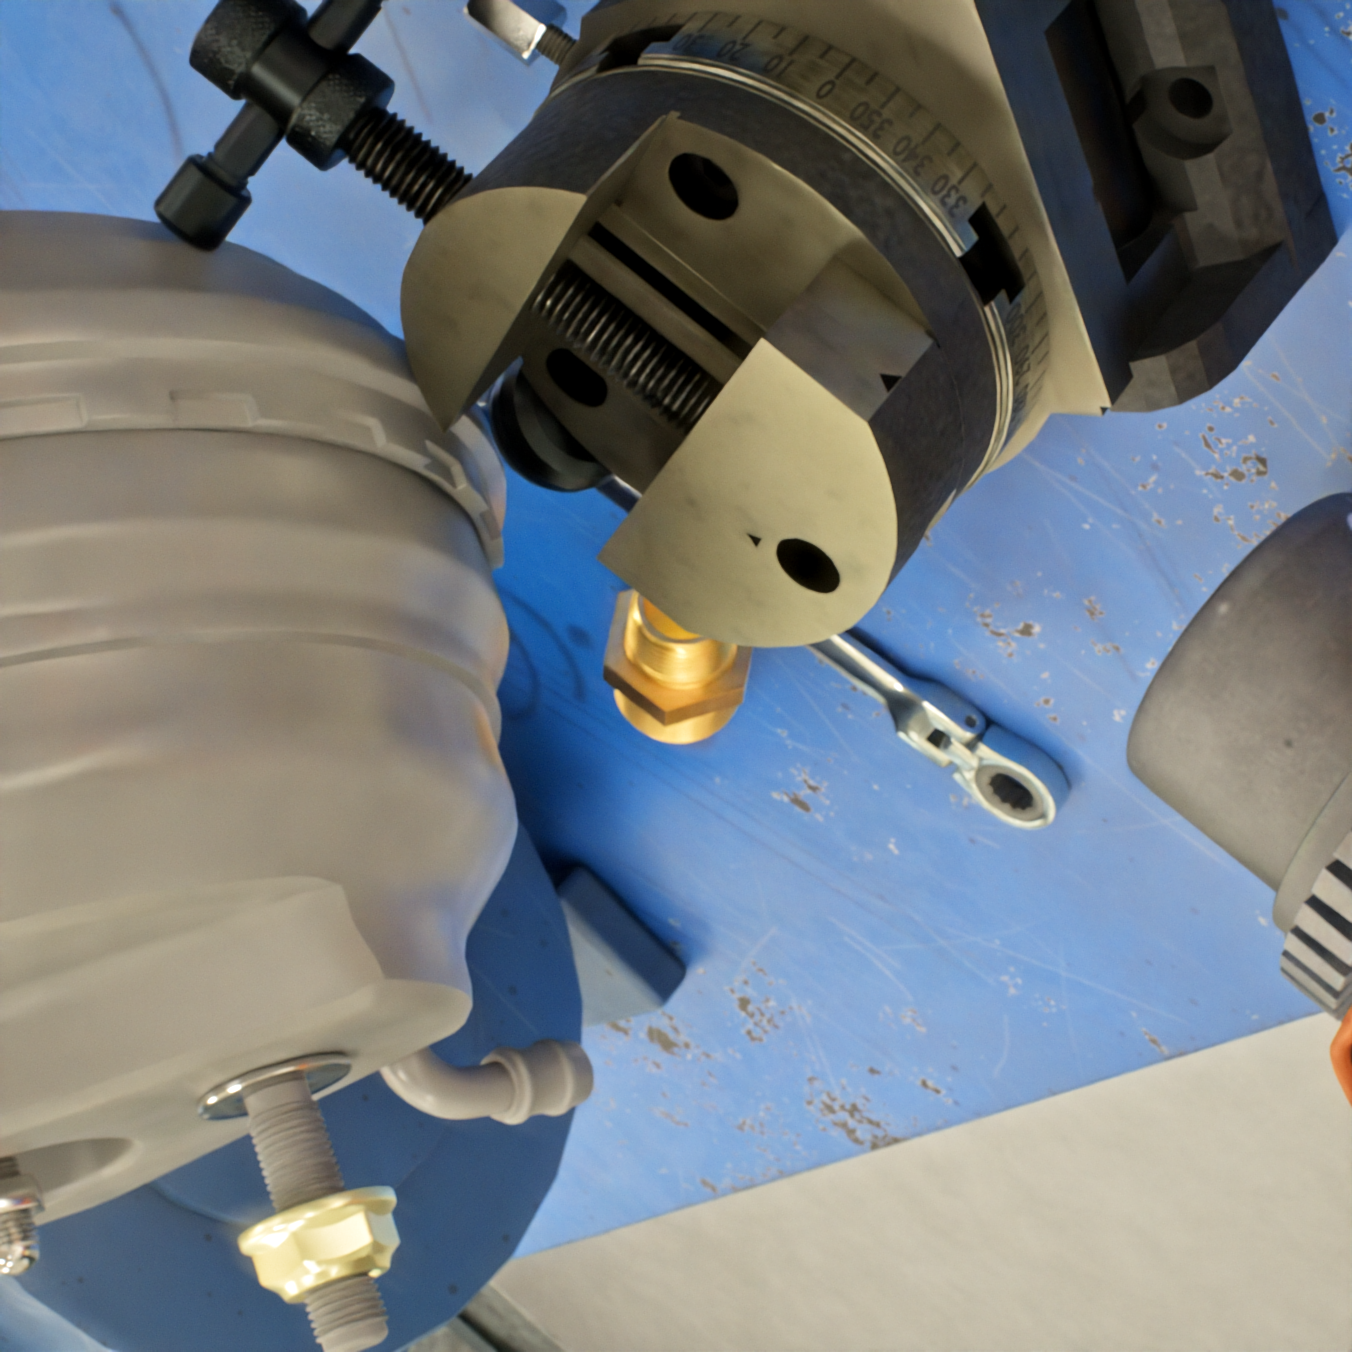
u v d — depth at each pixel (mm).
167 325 371
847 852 608
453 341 395
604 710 623
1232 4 383
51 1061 384
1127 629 504
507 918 615
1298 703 411
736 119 365
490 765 419
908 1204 2435
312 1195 402
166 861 365
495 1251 594
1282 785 414
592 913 673
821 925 636
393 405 409
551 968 618
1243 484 462
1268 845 421
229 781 367
